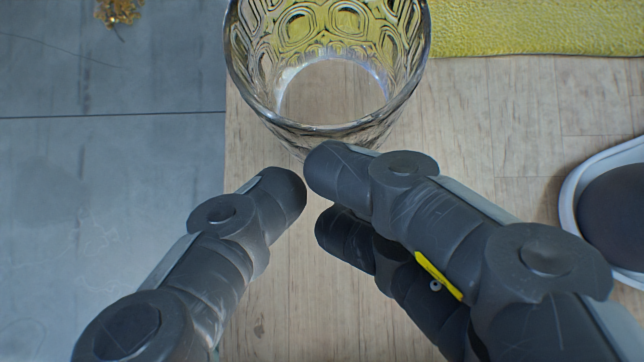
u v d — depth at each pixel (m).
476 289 0.060
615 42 0.225
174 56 1.181
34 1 1.240
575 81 0.229
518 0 0.233
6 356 1.086
